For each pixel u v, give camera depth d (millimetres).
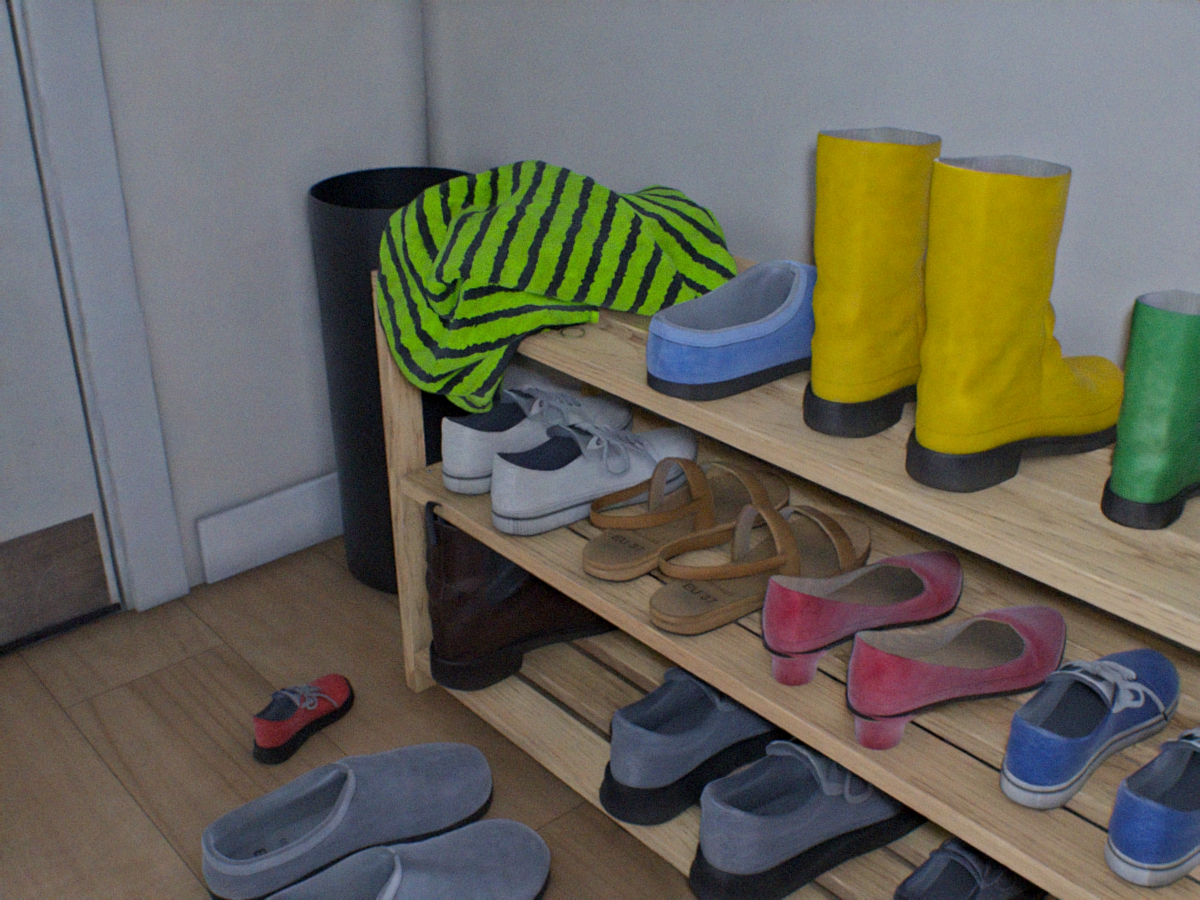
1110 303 955
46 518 1418
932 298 731
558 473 1131
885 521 1162
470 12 1443
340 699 1332
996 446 769
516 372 1586
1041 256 719
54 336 1356
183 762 1268
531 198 1058
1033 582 1085
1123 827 743
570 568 1091
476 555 1220
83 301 1344
